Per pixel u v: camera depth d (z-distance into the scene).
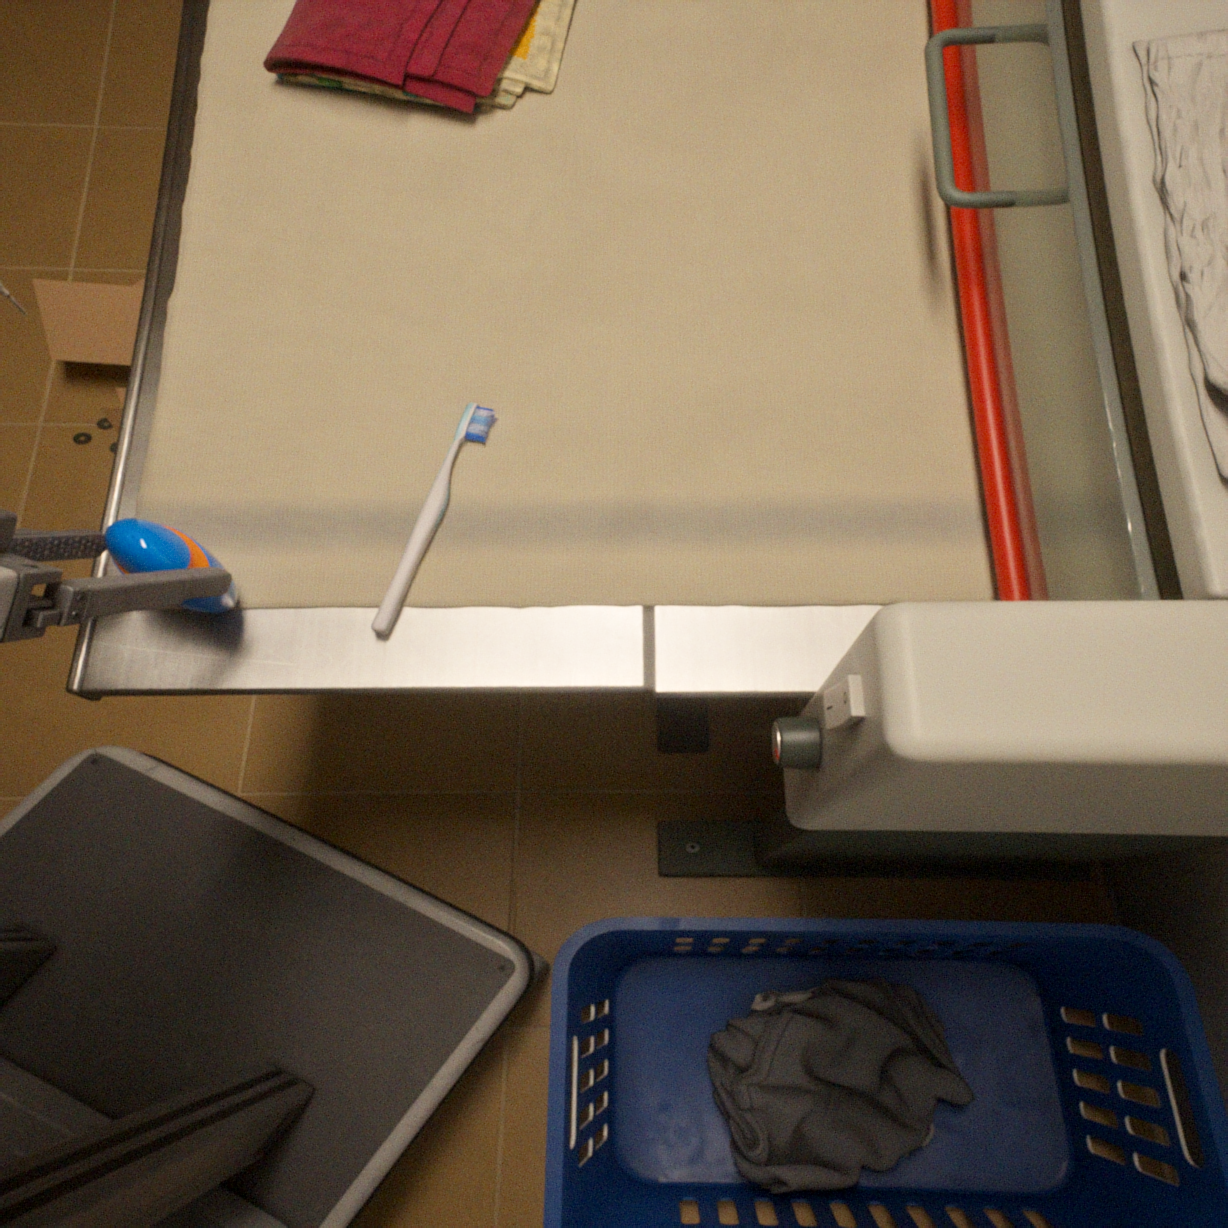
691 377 0.705
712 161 0.773
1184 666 0.421
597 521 0.666
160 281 0.745
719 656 0.631
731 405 0.696
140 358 0.722
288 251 0.751
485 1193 1.257
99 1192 0.690
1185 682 0.419
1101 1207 1.179
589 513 0.668
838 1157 1.167
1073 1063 1.252
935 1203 1.209
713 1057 1.221
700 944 1.223
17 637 0.469
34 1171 0.678
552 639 0.638
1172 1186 1.089
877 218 0.751
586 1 0.832
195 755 1.458
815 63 0.805
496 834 1.407
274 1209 1.063
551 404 0.699
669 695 0.630
